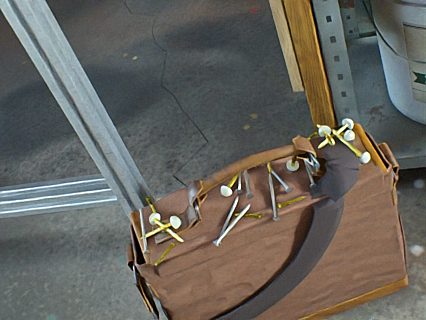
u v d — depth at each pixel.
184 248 0.871
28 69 1.966
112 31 1.973
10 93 1.898
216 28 1.806
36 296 1.305
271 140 1.418
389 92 1.237
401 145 1.160
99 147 1.069
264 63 1.623
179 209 0.917
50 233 1.424
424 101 1.131
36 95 1.846
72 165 1.570
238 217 0.870
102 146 1.051
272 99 1.515
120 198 1.148
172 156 1.481
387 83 1.224
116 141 1.079
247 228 0.868
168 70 1.731
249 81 1.590
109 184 1.122
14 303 1.310
